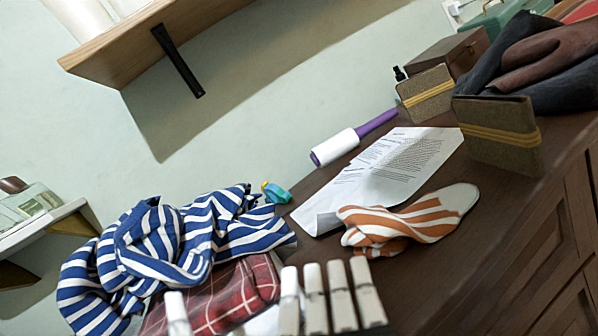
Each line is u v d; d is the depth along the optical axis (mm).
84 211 505
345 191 459
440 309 188
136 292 301
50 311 508
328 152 570
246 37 572
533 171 224
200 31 526
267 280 274
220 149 594
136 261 241
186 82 543
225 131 592
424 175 360
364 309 169
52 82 449
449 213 265
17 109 439
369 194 407
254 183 631
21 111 441
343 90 667
